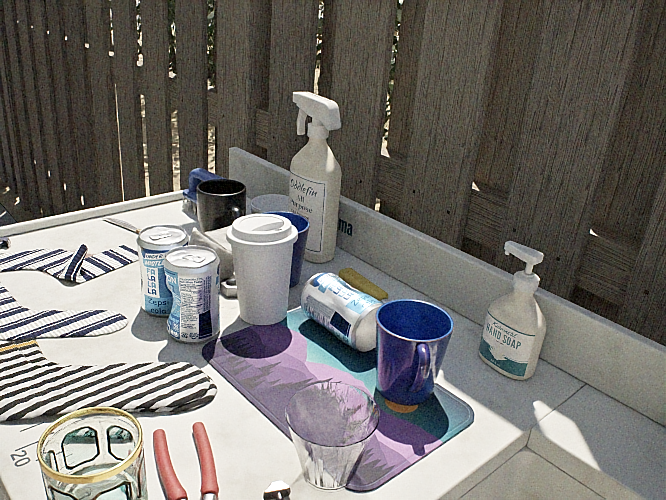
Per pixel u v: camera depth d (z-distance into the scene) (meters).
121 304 0.856
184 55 1.630
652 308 0.831
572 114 0.853
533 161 0.919
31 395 0.649
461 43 0.964
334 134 1.248
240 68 1.433
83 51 2.199
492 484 0.671
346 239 1.055
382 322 0.712
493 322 0.761
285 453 0.621
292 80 1.308
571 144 0.865
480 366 0.784
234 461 0.606
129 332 0.795
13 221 3.236
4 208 3.384
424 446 0.641
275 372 0.738
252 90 1.439
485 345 0.782
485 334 0.780
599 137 0.831
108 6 2.089
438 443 0.646
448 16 0.970
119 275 0.930
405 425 0.668
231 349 0.774
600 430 0.685
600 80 0.810
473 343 0.832
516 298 0.737
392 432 0.657
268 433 0.646
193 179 1.166
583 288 0.925
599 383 0.748
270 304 0.814
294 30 1.264
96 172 2.522
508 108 0.994
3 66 3.033
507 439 0.663
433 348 0.654
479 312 0.869
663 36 0.787
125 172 2.134
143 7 1.745
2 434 0.610
